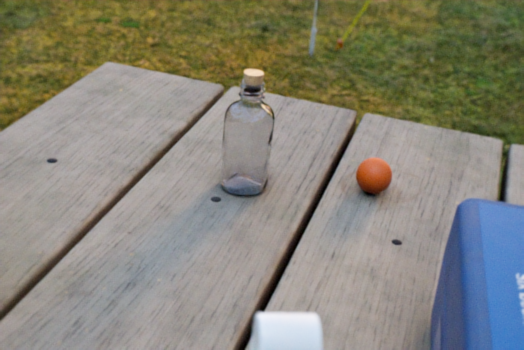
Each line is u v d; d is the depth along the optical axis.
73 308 0.498
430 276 0.564
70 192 0.622
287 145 0.731
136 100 0.791
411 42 3.416
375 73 3.046
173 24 3.353
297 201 0.641
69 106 0.764
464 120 2.714
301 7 3.727
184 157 0.692
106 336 0.478
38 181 0.633
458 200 0.666
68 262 0.540
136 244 0.566
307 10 3.686
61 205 0.604
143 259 0.551
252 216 0.614
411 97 2.859
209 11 3.522
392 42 3.321
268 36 3.302
